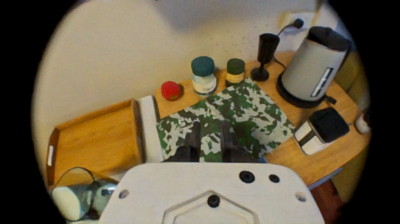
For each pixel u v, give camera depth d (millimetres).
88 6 315
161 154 463
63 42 354
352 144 399
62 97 488
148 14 389
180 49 510
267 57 476
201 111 504
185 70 589
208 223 54
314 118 334
